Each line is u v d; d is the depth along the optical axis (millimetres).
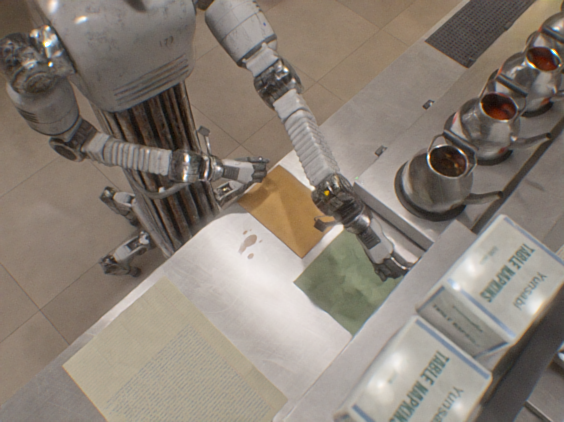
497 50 1478
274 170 1319
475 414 667
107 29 925
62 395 1035
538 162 1363
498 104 1301
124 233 2197
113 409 1024
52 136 1150
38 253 2138
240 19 1042
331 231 1240
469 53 1547
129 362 1071
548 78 1278
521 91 1123
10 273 2091
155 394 1041
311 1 2978
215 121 2516
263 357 1086
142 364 1070
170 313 1126
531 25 1536
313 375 1071
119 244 2171
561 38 1211
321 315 1135
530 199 1305
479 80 1417
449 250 783
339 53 2776
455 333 676
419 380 557
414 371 561
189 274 1173
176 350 1086
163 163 1105
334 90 2642
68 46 917
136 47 986
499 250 638
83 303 2038
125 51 975
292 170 1325
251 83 2647
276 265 1191
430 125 1332
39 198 2269
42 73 925
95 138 1175
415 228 1181
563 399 1423
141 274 2107
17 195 2273
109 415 1019
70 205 2257
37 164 2357
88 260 2130
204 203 1668
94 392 1039
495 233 650
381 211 1241
